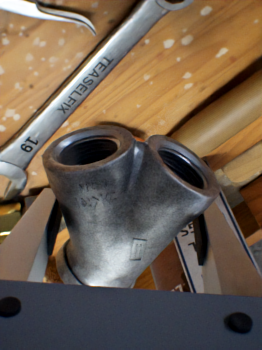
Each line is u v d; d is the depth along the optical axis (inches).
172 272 18.29
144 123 16.09
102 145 8.59
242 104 14.84
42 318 5.08
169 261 18.62
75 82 14.21
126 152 7.72
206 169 8.65
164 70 14.91
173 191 7.68
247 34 14.66
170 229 8.18
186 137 15.69
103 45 13.64
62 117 14.93
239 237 15.02
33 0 12.65
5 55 13.59
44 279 18.55
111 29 13.70
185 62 14.87
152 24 13.47
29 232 7.74
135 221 8.10
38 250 7.38
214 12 13.98
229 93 15.15
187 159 8.76
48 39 13.53
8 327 4.95
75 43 13.77
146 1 13.00
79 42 13.77
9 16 12.89
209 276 7.70
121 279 8.72
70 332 4.94
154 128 16.31
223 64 15.19
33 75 14.16
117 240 8.24
